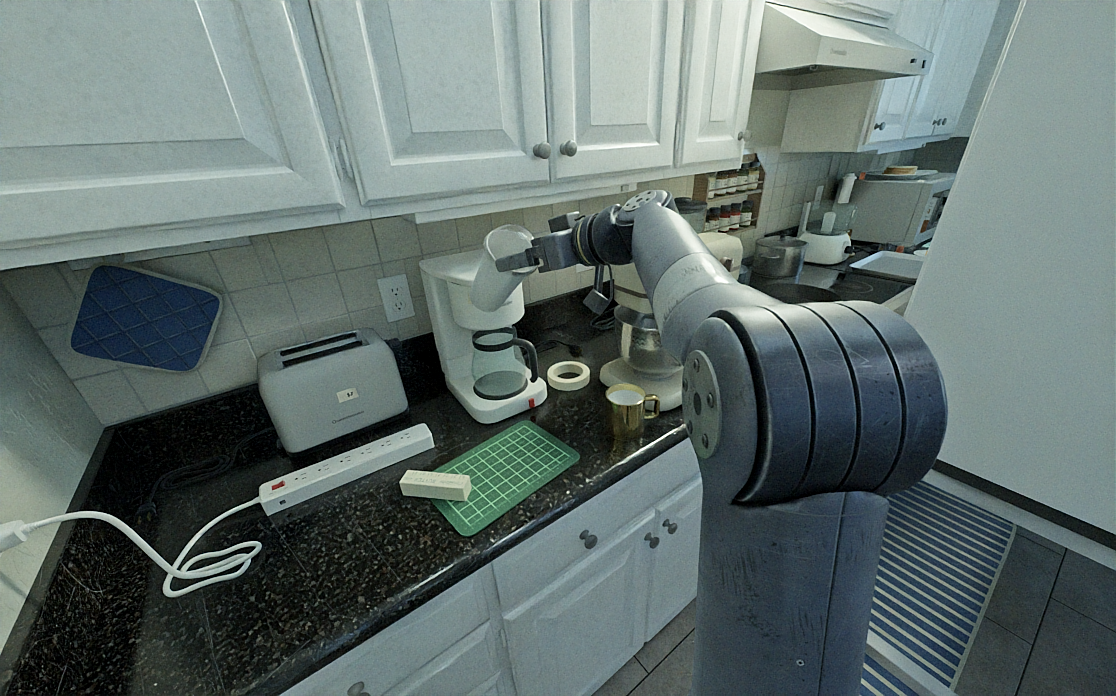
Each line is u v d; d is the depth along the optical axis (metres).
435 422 0.932
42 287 0.694
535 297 1.305
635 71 0.854
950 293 0.741
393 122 0.637
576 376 1.082
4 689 0.408
